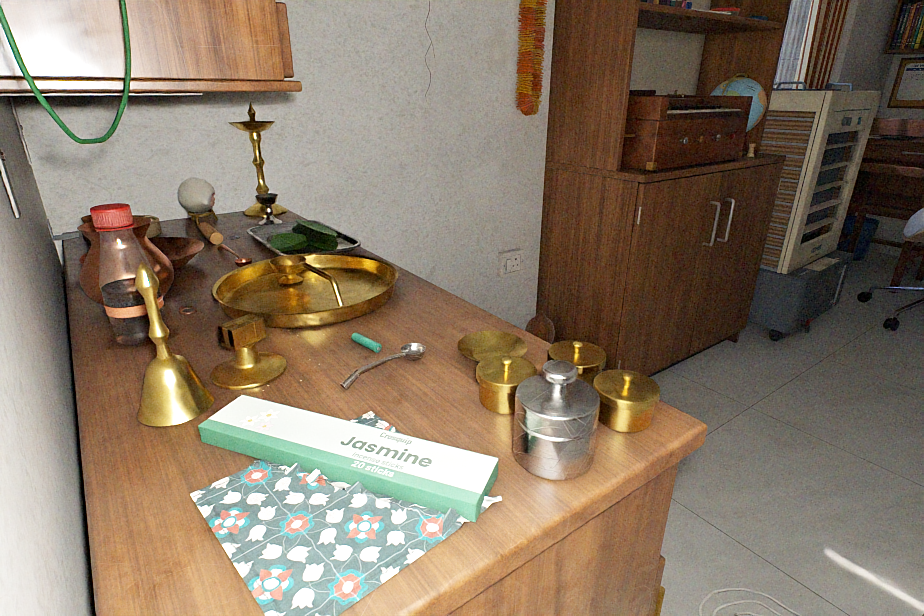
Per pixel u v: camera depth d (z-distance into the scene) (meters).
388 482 0.360
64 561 0.332
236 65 0.566
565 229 1.764
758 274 2.212
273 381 0.509
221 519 0.345
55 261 0.934
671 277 1.728
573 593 0.417
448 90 1.471
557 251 1.817
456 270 1.692
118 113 0.453
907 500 1.385
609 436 0.430
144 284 0.416
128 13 0.499
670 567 1.189
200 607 0.288
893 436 1.641
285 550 0.322
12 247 0.477
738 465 1.512
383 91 1.360
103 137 0.433
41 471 0.337
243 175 1.222
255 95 1.184
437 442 0.423
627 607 0.493
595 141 1.583
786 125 2.007
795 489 1.422
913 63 3.140
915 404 1.809
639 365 1.783
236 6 0.549
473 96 1.526
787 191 2.056
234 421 0.421
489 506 0.358
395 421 0.449
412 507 0.348
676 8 1.488
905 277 3.033
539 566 0.372
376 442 0.396
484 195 1.664
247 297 0.710
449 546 0.327
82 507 0.465
